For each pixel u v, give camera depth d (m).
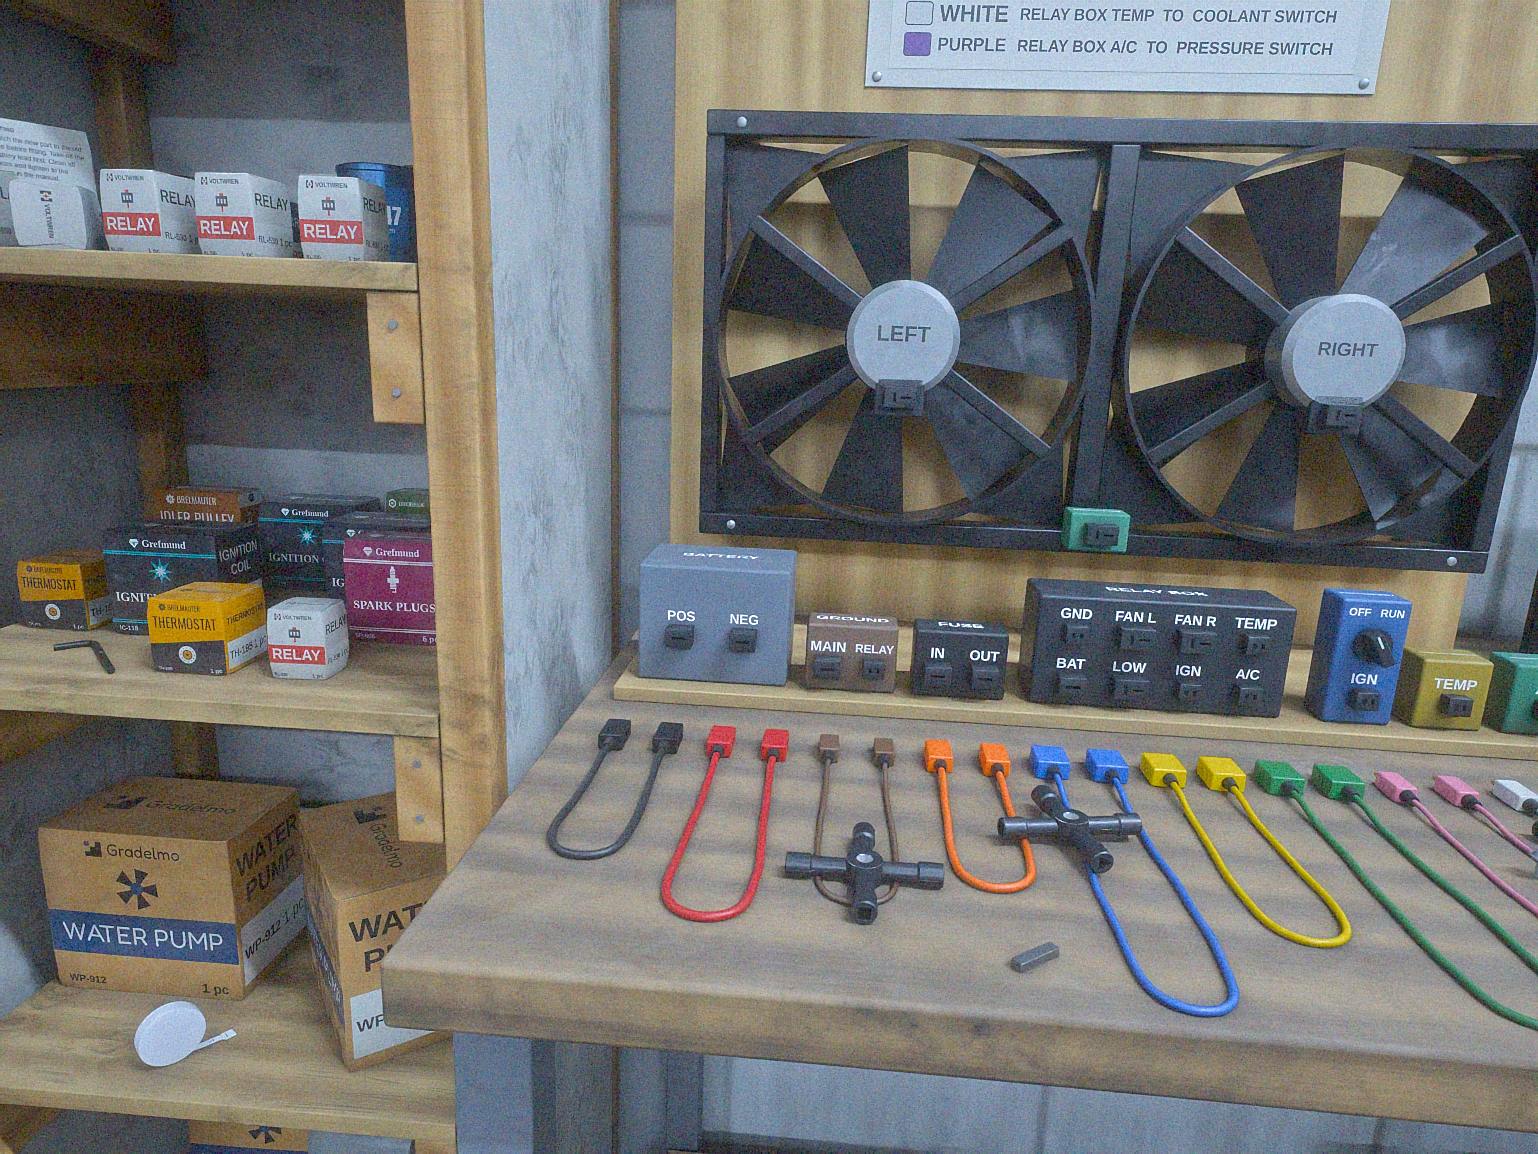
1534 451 1.025
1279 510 0.863
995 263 0.822
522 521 0.775
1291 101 0.844
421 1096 0.842
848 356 0.845
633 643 0.917
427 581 0.872
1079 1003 0.433
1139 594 0.757
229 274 0.662
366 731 0.734
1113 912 0.498
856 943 0.470
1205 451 0.917
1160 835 0.588
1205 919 0.502
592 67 0.901
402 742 0.736
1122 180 0.805
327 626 0.785
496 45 0.669
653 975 0.440
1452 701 0.728
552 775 0.636
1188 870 0.549
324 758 1.206
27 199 0.685
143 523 0.900
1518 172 0.803
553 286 0.821
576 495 0.925
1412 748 0.729
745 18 0.862
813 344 0.923
